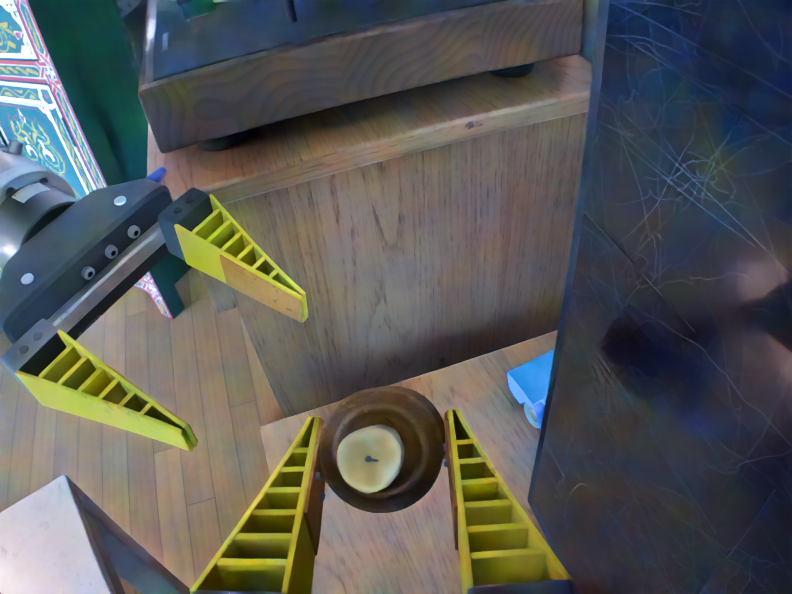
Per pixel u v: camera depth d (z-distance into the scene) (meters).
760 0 0.106
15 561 0.506
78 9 0.927
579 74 0.490
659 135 0.156
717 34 0.122
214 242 0.264
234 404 1.202
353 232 0.512
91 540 0.525
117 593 0.505
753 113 0.120
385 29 0.408
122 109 1.090
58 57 0.922
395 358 0.647
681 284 0.167
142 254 0.270
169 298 1.361
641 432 0.215
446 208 0.526
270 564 0.146
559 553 0.356
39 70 0.952
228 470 1.095
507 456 0.491
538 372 0.508
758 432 0.148
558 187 0.549
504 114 0.458
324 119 0.473
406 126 0.451
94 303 0.255
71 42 0.940
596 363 0.238
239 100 0.411
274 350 0.581
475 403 0.531
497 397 0.533
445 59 0.437
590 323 0.233
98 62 1.005
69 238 0.248
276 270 0.254
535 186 0.539
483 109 0.459
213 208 0.282
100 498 1.072
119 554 0.642
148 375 1.280
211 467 1.103
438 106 0.469
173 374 1.275
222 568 0.148
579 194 0.213
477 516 0.161
